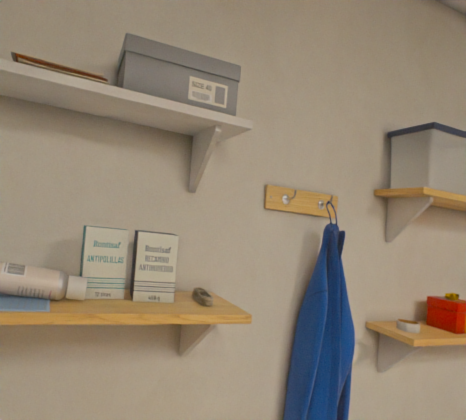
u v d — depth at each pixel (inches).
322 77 58.12
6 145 40.84
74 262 43.69
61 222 43.11
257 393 53.69
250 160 53.07
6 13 40.79
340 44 59.52
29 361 41.83
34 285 34.66
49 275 35.45
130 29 46.20
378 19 62.77
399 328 58.51
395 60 64.40
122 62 40.50
